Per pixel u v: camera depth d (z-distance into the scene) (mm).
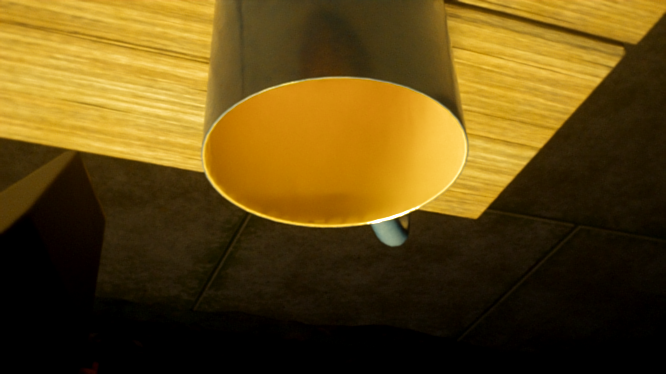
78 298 111
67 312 108
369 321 2390
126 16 403
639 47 1642
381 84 401
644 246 2156
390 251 2135
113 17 403
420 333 2446
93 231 118
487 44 423
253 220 2022
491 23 414
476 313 2377
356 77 310
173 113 453
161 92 441
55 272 106
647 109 1774
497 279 2248
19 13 399
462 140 346
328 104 402
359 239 2093
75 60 423
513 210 2024
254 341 2458
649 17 412
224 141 366
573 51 428
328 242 2098
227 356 2522
